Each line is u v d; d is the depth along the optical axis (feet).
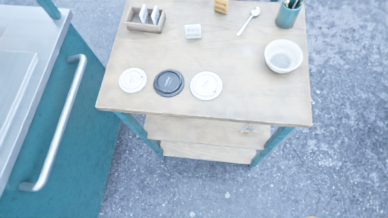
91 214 4.220
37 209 2.908
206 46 2.627
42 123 2.863
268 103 2.337
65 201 3.441
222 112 2.326
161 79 2.456
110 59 2.629
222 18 2.763
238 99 2.369
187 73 2.511
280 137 2.897
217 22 2.745
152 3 2.907
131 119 3.018
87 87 3.758
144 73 2.510
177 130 3.760
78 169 3.700
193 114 2.335
